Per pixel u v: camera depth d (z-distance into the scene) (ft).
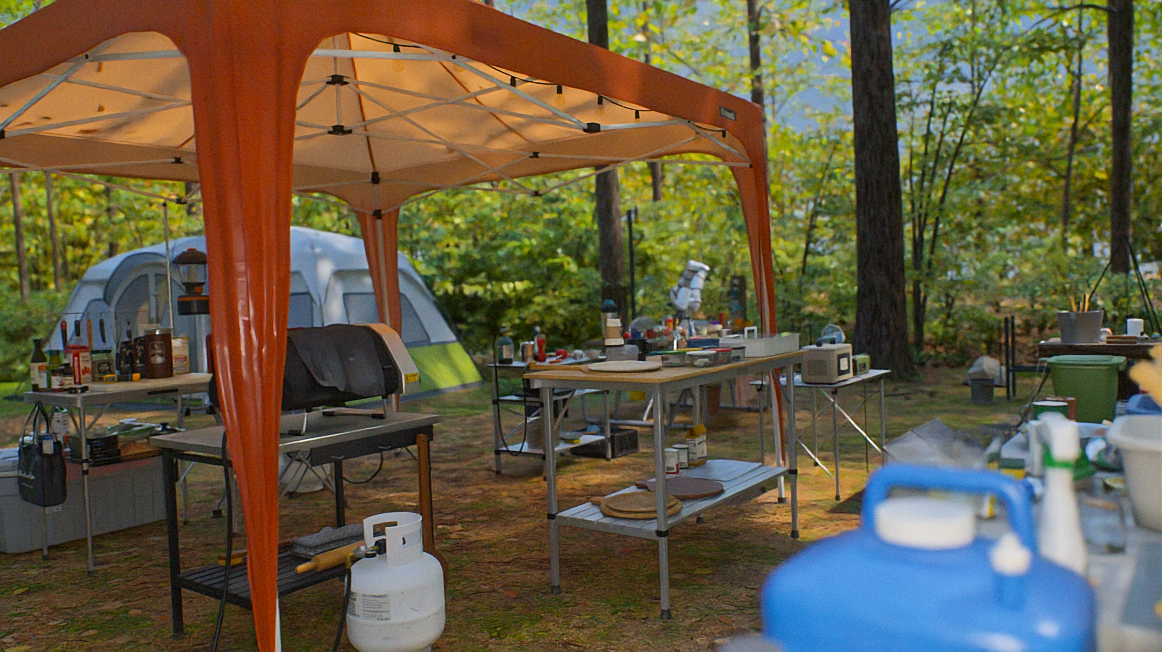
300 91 16.264
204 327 32.398
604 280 43.866
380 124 18.139
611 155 16.750
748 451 19.916
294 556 10.408
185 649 9.625
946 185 36.757
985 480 3.136
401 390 10.438
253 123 6.967
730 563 11.877
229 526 8.895
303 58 7.342
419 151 18.868
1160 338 15.163
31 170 14.569
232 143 6.916
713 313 55.132
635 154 16.454
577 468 18.746
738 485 12.077
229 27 6.881
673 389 9.962
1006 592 2.602
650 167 112.090
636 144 16.410
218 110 6.895
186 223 66.147
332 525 14.745
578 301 51.509
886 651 2.719
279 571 9.844
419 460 10.365
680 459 13.224
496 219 52.701
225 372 6.972
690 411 26.790
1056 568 2.929
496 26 9.339
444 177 19.432
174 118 15.492
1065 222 119.657
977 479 3.153
